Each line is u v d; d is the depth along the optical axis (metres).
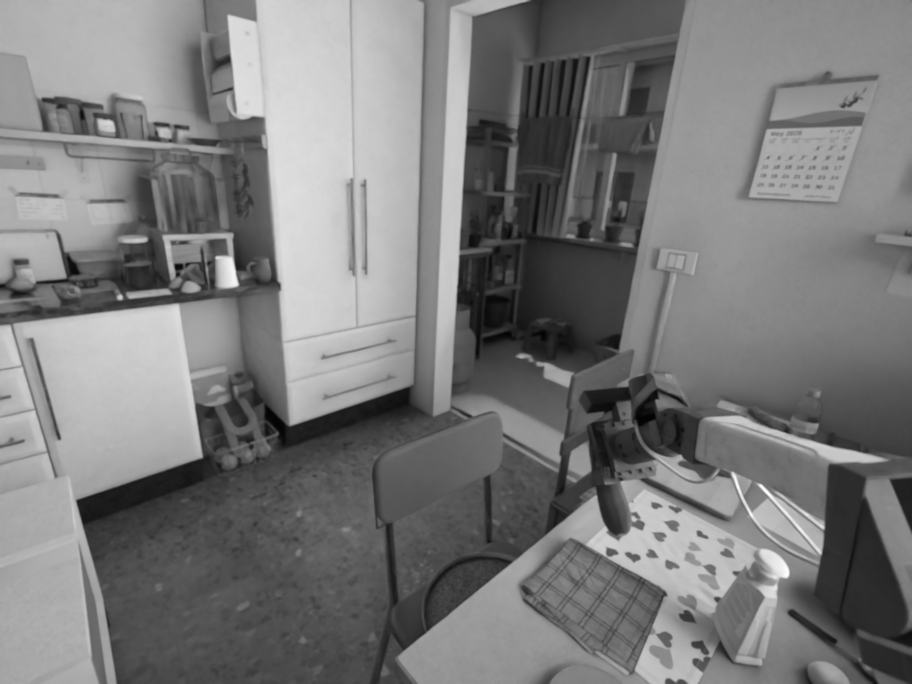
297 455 2.266
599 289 3.750
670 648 0.637
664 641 0.646
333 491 2.025
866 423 1.232
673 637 0.653
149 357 1.704
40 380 1.500
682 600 0.713
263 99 1.744
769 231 1.309
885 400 1.195
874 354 1.193
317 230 2.046
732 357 1.445
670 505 0.929
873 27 1.080
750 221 1.338
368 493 2.026
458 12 2.041
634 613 0.677
